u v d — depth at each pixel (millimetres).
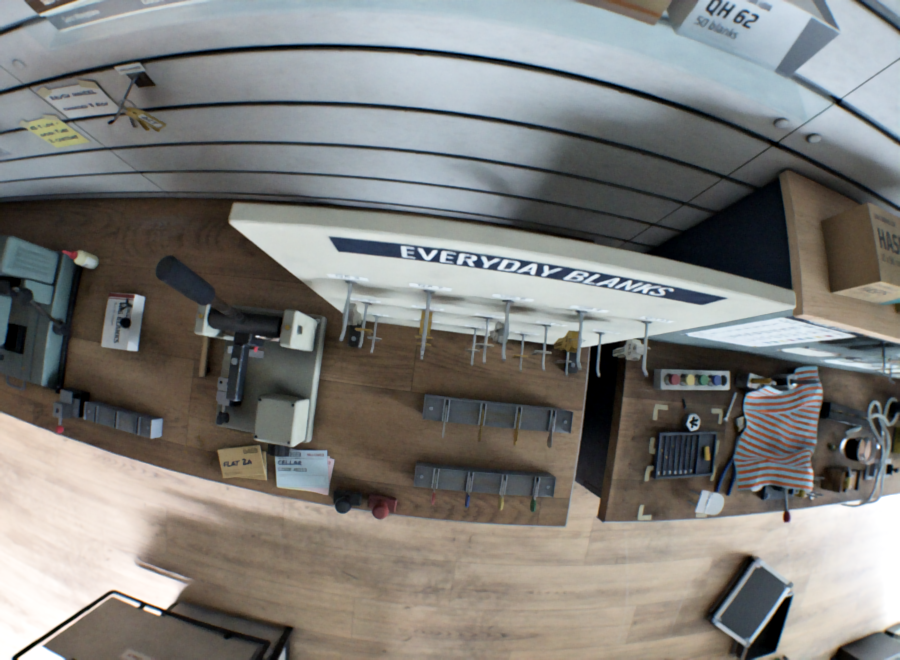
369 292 430
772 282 411
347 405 716
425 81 380
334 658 1467
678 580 1543
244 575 1501
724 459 762
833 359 662
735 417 773
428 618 1506
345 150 545
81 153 532
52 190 691
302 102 437
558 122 418
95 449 1532
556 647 1498
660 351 783
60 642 874
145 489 1524
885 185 316
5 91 331
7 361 639
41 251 608
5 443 1504
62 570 1444
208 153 561
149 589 1466
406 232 237
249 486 693
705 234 565
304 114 456
